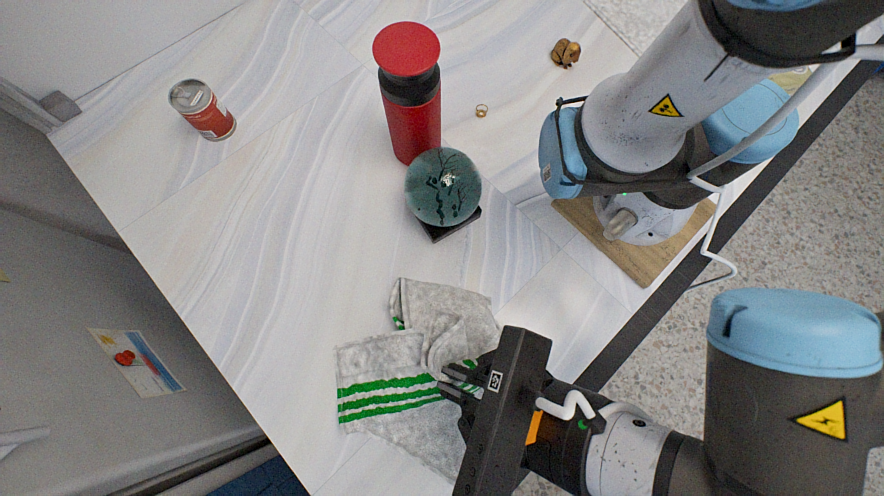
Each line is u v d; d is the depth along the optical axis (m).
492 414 0.246
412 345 0.428
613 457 0.237
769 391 0.167
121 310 0.676
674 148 0.300
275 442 0.434
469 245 0.515
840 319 0.156
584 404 0.244
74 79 0.552
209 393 0.697
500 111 0.585
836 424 0.157
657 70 0.229
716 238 0.531
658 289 0.505
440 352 0.394
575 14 0.652
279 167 0.545
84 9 0.506
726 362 0.182
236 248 0.505
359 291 0.491
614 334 0.482
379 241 0.513
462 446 0.430
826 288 1.360
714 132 0.327
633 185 0.356
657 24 0.644
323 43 0.618
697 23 0.187
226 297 0.484
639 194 0.446
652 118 0.254
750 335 0.170
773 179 0.563
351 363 0.459
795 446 0.164
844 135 1.571
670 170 0.345
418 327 0.449
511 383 0.247
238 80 0.591
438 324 0.446
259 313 0.479
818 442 0.161
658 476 0.219
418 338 0.429
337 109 0.579
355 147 0.559
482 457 0.237
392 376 0.431
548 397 0.281
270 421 0.441
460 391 0.359
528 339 0.256
